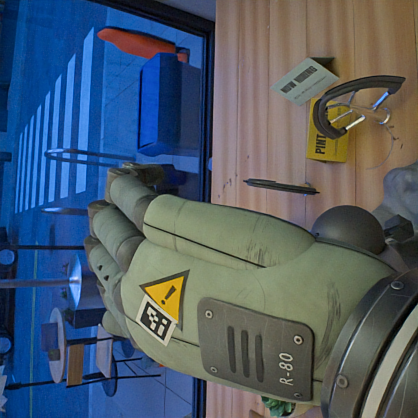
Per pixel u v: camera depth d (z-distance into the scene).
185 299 0.139
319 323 0.119
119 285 0.169
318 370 0.123
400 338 0.099
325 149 0.670
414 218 0.564
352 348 0.104
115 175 0.176
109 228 0.175
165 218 0.143
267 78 0.874
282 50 0.838
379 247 0.391
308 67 0.692
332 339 0.118
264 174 0.860
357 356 0.102
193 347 0.145
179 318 0.143
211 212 0.140
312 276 0.121
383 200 0.614
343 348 0.108
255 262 0.129
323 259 0.123
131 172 0.185
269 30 0.880
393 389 0.096
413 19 0.590
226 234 0.134
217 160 1.021
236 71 0.975
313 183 0.740
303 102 0.773
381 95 0.632
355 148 0.668
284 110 0.820
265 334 0.125
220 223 0.136
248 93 0.928
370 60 0.653
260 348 0.128
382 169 0.623
